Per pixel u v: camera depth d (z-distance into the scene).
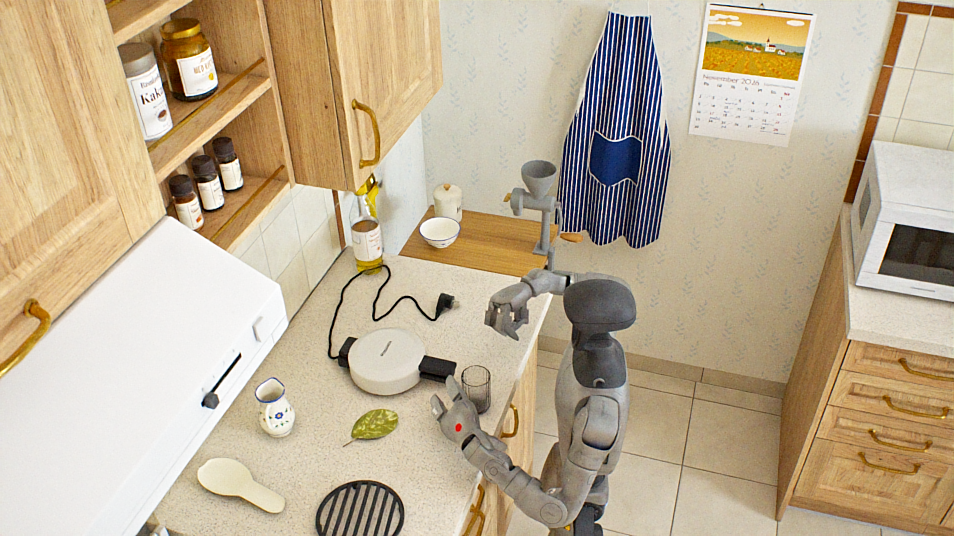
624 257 2.853
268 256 1.936
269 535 1.589
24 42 0.750
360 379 1.858
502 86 2.604
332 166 1.534
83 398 0.817
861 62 2.177
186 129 1.284
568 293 1.524
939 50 2.076
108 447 0.797
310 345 2.025
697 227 2.679
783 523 2.573
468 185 2.890
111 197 0.911
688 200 2.629
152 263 0.957
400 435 1.784
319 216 2.157
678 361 3.061
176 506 1.650
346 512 1.628
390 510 1.608
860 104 2.248
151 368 0.872
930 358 2.025
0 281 0.783
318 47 1.382
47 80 0.790
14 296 0.795
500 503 2.234
